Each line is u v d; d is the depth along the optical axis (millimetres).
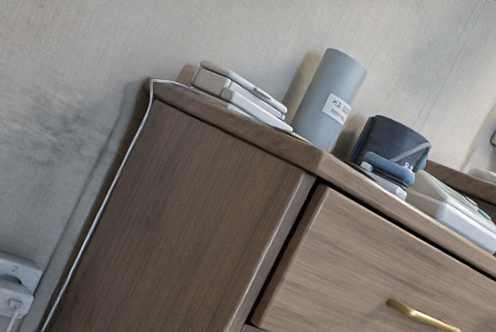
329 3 983
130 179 838
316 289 659
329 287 669
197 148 748
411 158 1038
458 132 1258
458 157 1286
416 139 1030
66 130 836
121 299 781
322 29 994
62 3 778
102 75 835
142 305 746
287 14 950
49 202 860
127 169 850
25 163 824
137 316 747
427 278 756
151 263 755
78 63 813
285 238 632
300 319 663
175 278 714
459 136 1264
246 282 629
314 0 967
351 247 664
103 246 844
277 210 624
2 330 892
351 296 693
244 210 660
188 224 722
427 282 759
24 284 846
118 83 850
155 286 737
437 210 817
